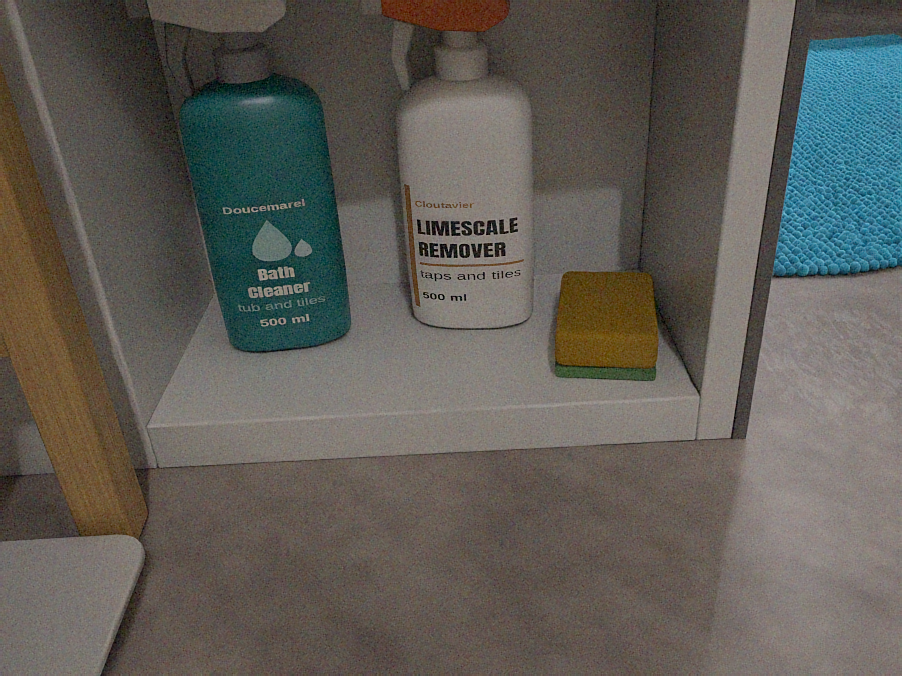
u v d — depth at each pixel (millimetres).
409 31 509
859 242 752
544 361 557
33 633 395
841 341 622
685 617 411
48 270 389
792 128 425
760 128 425
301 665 400
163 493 515
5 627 400
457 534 470
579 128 609
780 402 560
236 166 513
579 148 617
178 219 601
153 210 553
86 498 451
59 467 439
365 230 649
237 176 516
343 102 597
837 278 708
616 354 521
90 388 426
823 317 654
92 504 453
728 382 506
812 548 445
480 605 425
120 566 430
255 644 412
